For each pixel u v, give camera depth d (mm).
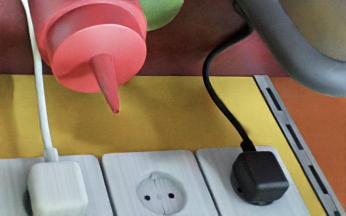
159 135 525
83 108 518
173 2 434
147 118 535
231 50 585
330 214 522
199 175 495
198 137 538
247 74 622
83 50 277
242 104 589
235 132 558
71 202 410
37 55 496
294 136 583
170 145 521
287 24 361
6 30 483
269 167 492
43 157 440
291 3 444
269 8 369
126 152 499
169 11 438
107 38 276
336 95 352
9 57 506
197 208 471
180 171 492
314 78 346
